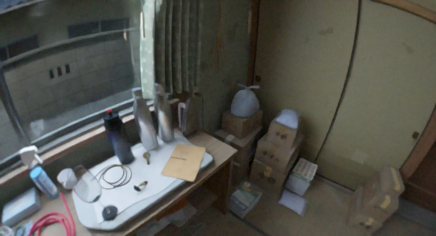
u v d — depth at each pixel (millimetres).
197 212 982
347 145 1207
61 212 372
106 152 708
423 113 618
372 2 643
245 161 1358
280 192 1368
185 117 809
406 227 688
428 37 418
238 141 1260
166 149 738
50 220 322
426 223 580
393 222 805
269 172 1282
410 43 556
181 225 880
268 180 1322
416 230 596
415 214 747
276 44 1316
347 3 769
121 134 565
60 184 481
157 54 720
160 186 547
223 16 1006
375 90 895
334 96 1144
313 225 1029
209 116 1307
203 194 1119
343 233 899
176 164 651
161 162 660
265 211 1199
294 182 1326
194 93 1038
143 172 599
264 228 1060
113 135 540
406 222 732
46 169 445
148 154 673
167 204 516
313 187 1387
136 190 496
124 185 528
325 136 1317
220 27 941
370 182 964
